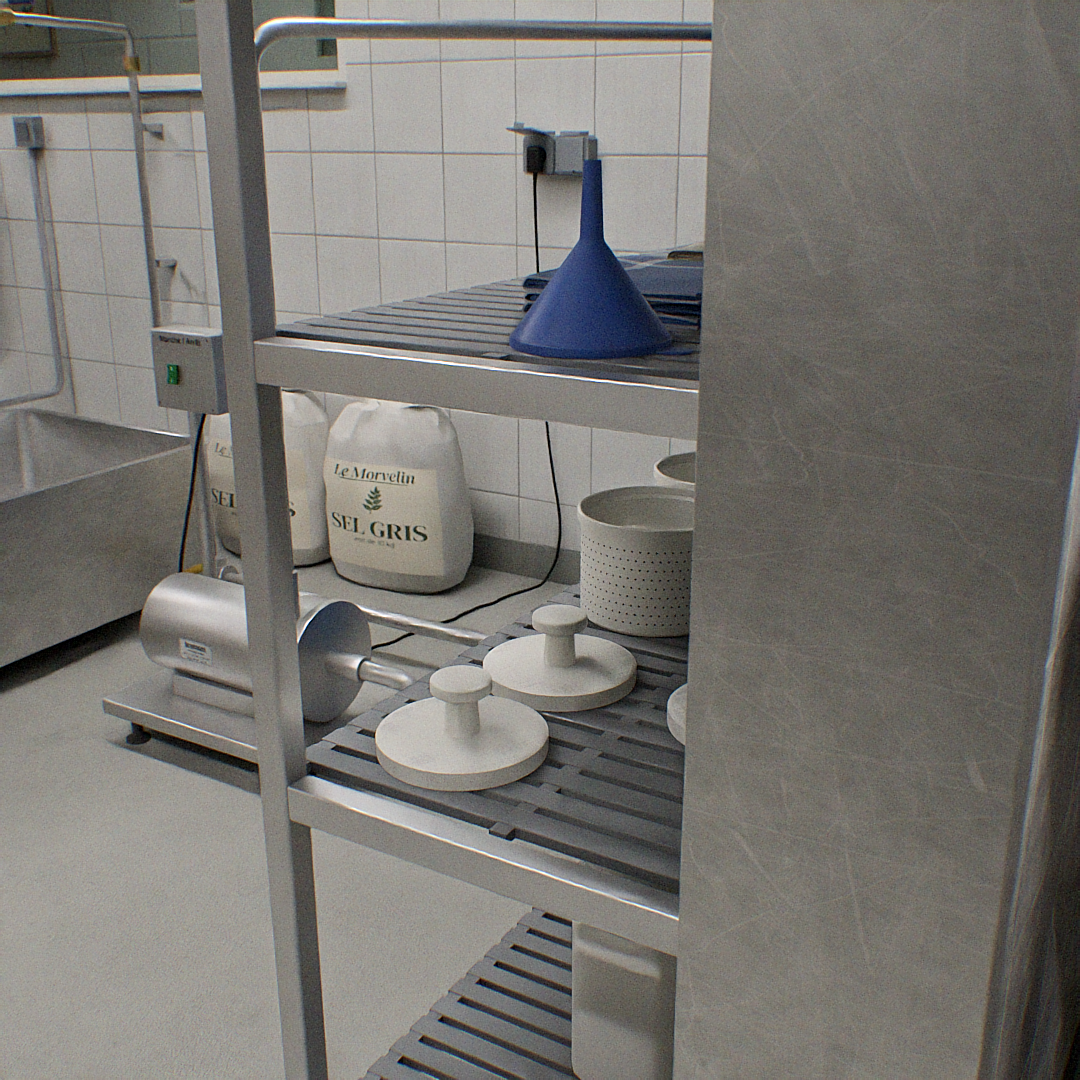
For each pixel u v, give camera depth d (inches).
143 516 106.64
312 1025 44.42
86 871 74.60
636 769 41.79
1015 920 28.63
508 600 116.49
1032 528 21.20
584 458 115.74
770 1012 26.87
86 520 101.52
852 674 23.68
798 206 21.75
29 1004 63.35
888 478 22.26
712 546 24.47
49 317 147.26
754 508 23.78
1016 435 20.92
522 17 106.75
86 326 146.13
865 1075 26.05
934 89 20.10
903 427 21.87
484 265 115.57
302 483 121.71
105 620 104.92
